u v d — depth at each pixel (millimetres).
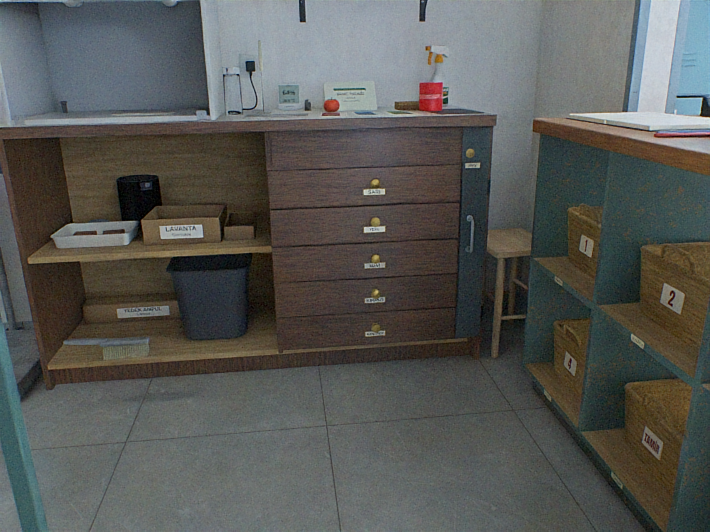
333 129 1877
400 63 2355
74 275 2356
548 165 1807
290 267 2030
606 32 1901
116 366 2127
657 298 1375
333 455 1711
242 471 1649
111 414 1931
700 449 1188
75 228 2185
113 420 1898
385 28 2308
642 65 1767
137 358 2086
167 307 2389
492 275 2690
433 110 2049
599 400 1610
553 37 2270
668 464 1381
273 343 2185
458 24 2336
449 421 1867
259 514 1488
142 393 2055
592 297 1568
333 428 1840
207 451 1737
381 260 2063
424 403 1968
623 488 1428
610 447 1566
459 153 1980
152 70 2166
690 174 1437
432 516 1473
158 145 2325
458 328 2176
